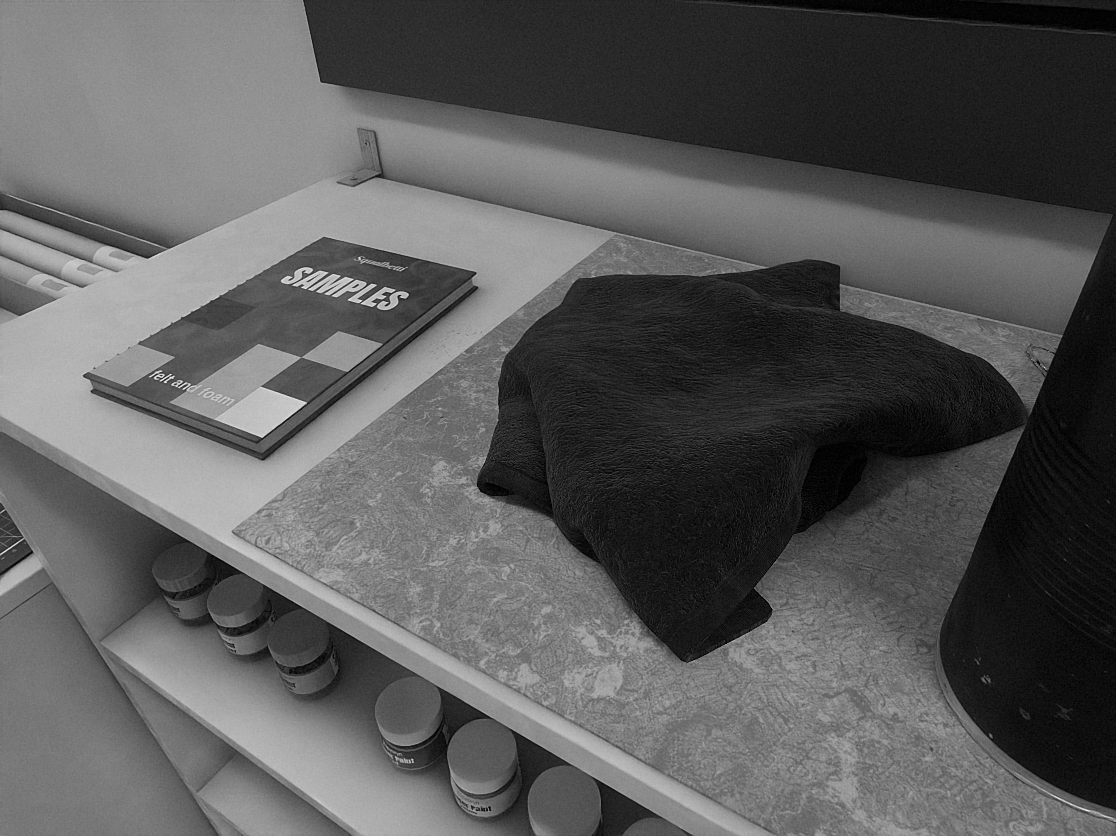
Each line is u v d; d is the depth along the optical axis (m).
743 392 0.391
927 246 0.516
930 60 0.443
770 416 0.355
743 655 0.311
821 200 0.538
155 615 0.687
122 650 0.659
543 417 0.384
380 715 0.545
